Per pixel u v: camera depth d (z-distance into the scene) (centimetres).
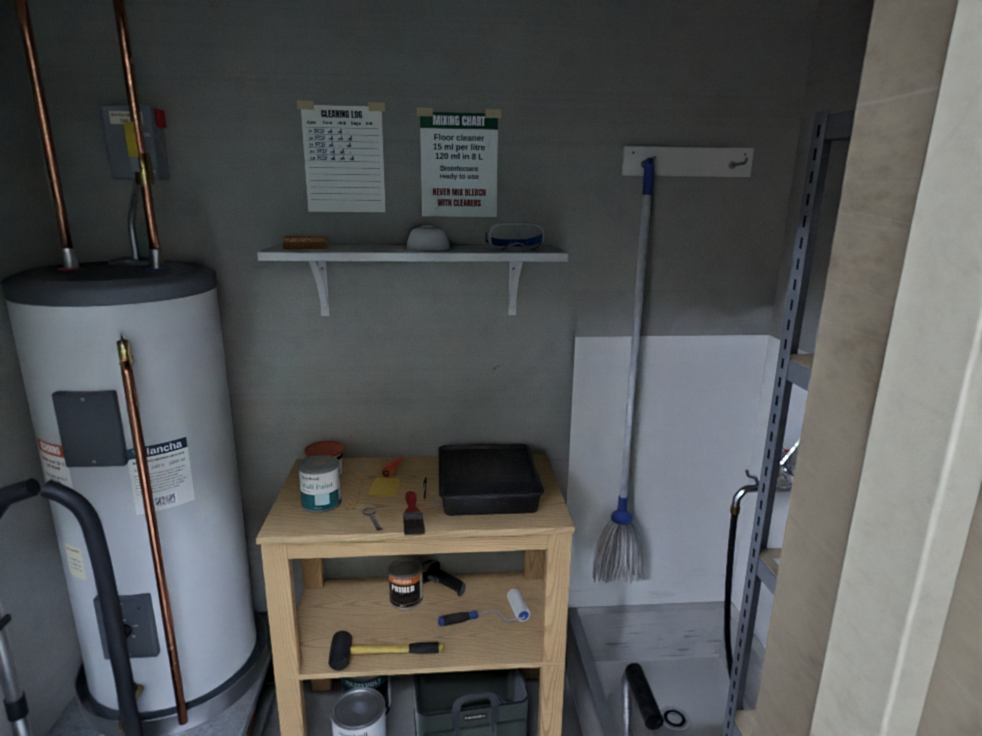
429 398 199.3
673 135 182.2
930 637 18.2
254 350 190.1
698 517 220.1
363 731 184.5
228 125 171.6
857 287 21.7
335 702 193.3
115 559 153.8
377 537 159.2
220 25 164.6
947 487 16.8
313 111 172.2
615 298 194.9
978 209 15.5
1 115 154.3
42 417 145.7
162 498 153.6
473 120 176.3
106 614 135.7
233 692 176.8
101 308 137.1
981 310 15.5
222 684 176.6
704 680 221.9
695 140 183.2
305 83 170.2
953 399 16.3
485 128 177.2
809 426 24.7
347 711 189.9
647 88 177.9
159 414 148.6
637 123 180.4
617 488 214.1
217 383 162.4
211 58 166.6
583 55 174.0
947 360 16.5
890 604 18.7
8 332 155.5
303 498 168.9
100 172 172.3
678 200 187.8
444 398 199.7
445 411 201.0
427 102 174.1
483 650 182.7
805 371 115.1
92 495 148.7
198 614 166.7
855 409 21.9
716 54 176.9
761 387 207.6
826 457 23.5
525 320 194.5
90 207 174.7
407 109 174.2
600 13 171.3
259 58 167.5
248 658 186.0
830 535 23.4
